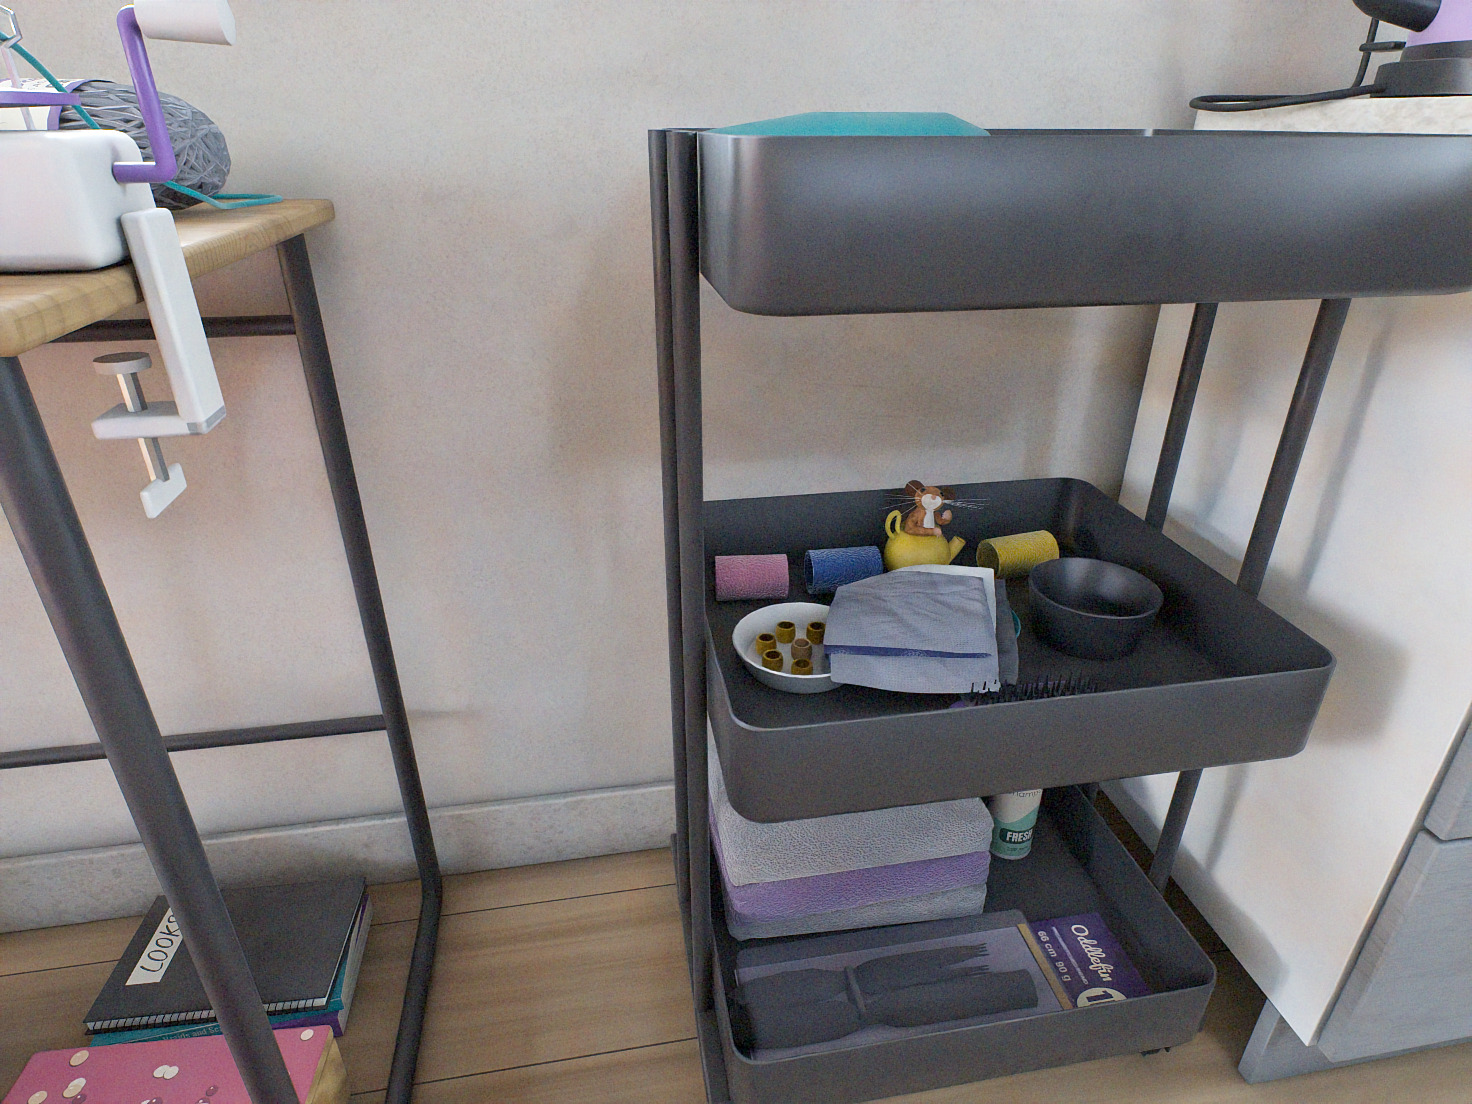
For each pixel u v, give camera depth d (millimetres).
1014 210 388
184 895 421
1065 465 917
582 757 978
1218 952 916
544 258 735
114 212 353
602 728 965
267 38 634
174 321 372
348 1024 840
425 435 784
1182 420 711
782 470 862
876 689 654
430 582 850
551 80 677
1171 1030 713
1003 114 748
